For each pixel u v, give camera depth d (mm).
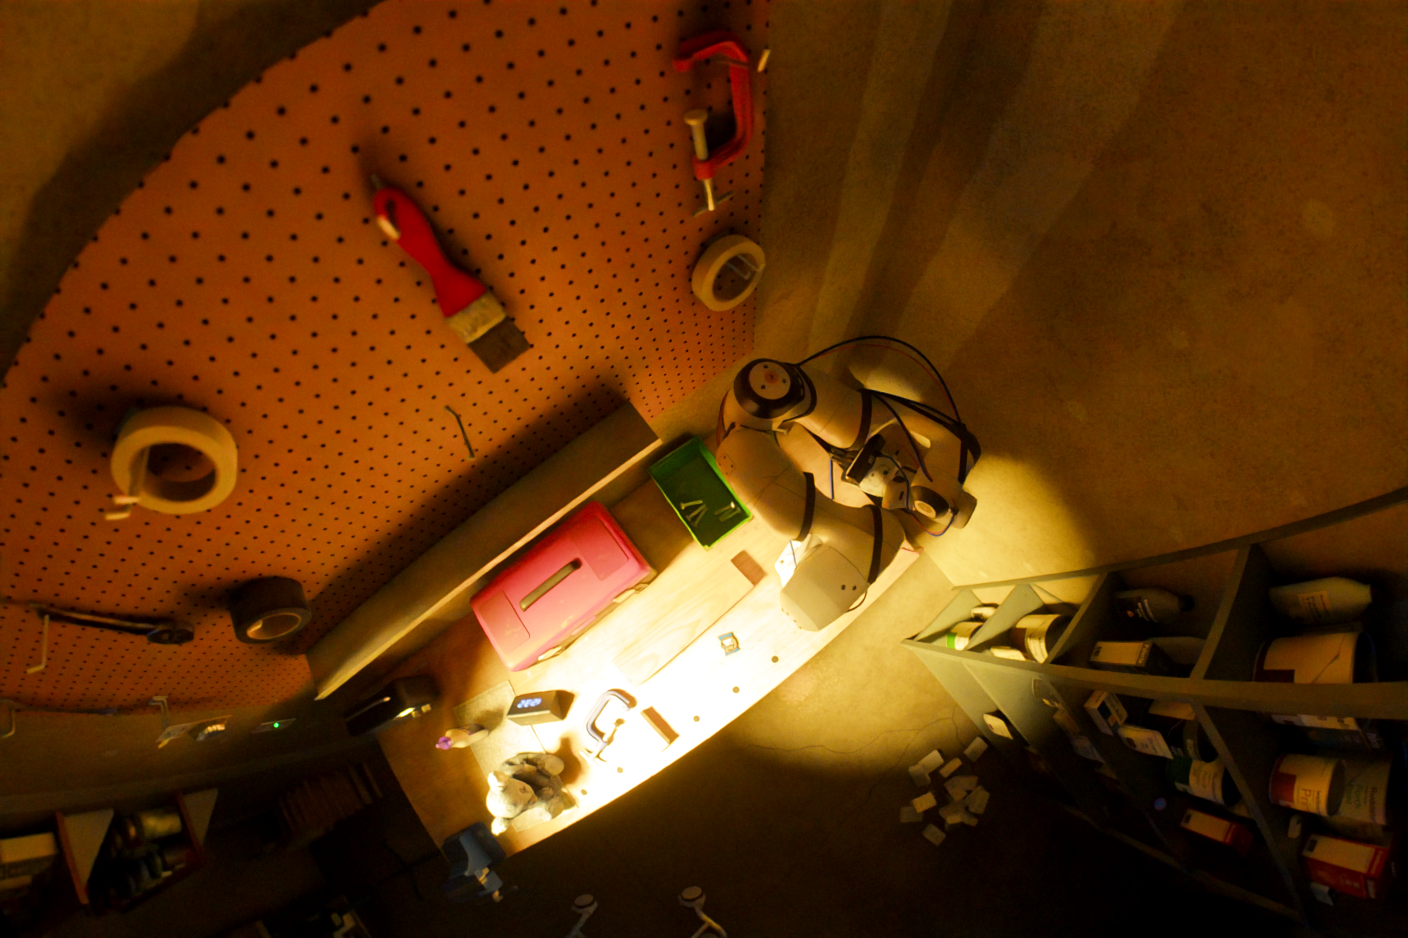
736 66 288
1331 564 284
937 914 1097
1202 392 460
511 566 812
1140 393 581
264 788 781
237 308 177
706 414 990
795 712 1561
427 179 229
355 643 514
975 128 558
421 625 803
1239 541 461
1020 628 1121
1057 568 1055
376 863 1150
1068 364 704
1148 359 533
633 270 455
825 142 493
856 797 1392
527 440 566
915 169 687
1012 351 820
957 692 1448
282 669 472
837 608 586
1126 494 714
